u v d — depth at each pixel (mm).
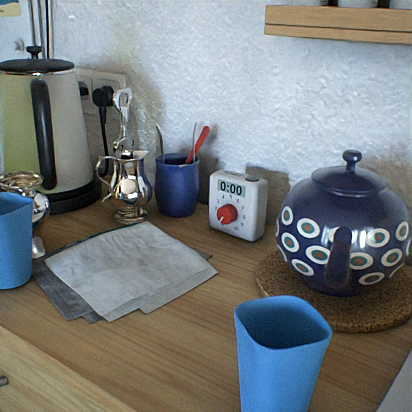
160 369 474
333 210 524
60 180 791
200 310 564
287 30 599
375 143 663
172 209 789
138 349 500
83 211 812
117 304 558
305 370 364
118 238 674
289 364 356
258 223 713
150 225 705
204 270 632
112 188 752
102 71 917
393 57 618
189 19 777
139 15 833
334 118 686
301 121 716
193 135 763
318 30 577
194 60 794
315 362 365
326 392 451
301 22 586
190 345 508
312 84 690
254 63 733
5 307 561
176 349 501
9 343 530
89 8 895
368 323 532
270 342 421
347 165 558
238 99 768
